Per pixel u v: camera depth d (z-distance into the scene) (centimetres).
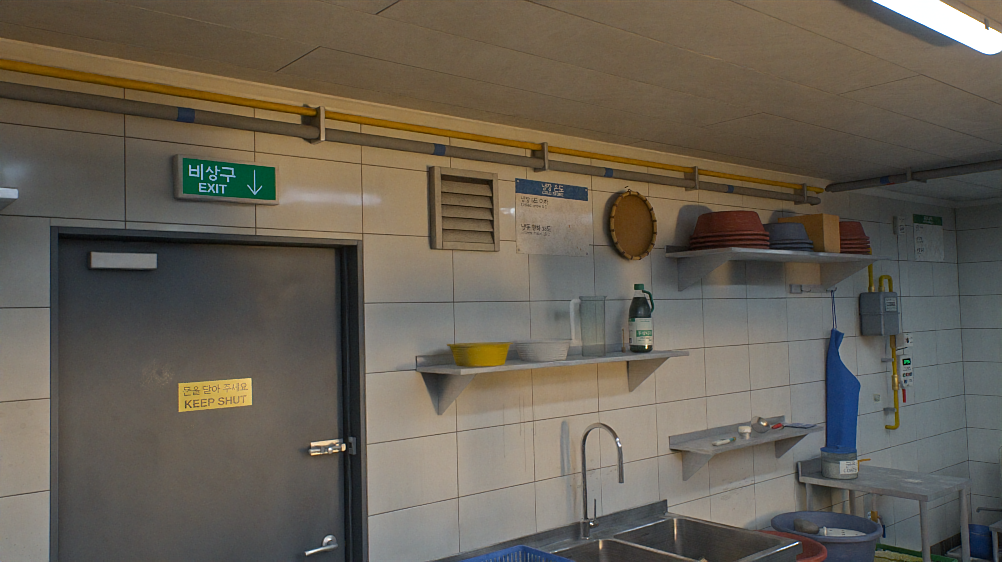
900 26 227.6
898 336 529.6
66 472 235.2
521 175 341.5
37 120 226.2
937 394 592.6
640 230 388.0
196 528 257.8
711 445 388.1
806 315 482.5
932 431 583.9
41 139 226.5
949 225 621.8
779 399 459.2
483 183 327.4
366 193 292.6
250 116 265.9
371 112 294.2
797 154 414.0
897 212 566.5
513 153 339.2
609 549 340.9
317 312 288.6
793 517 437.3
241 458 268.3
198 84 254.2
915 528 558.5
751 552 345.0
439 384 307.2
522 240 339.7
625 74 265.9
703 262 393.8
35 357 222.8
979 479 615.3
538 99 294.3
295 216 274.3
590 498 358.0
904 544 546.9
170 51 232.7
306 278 286.5
